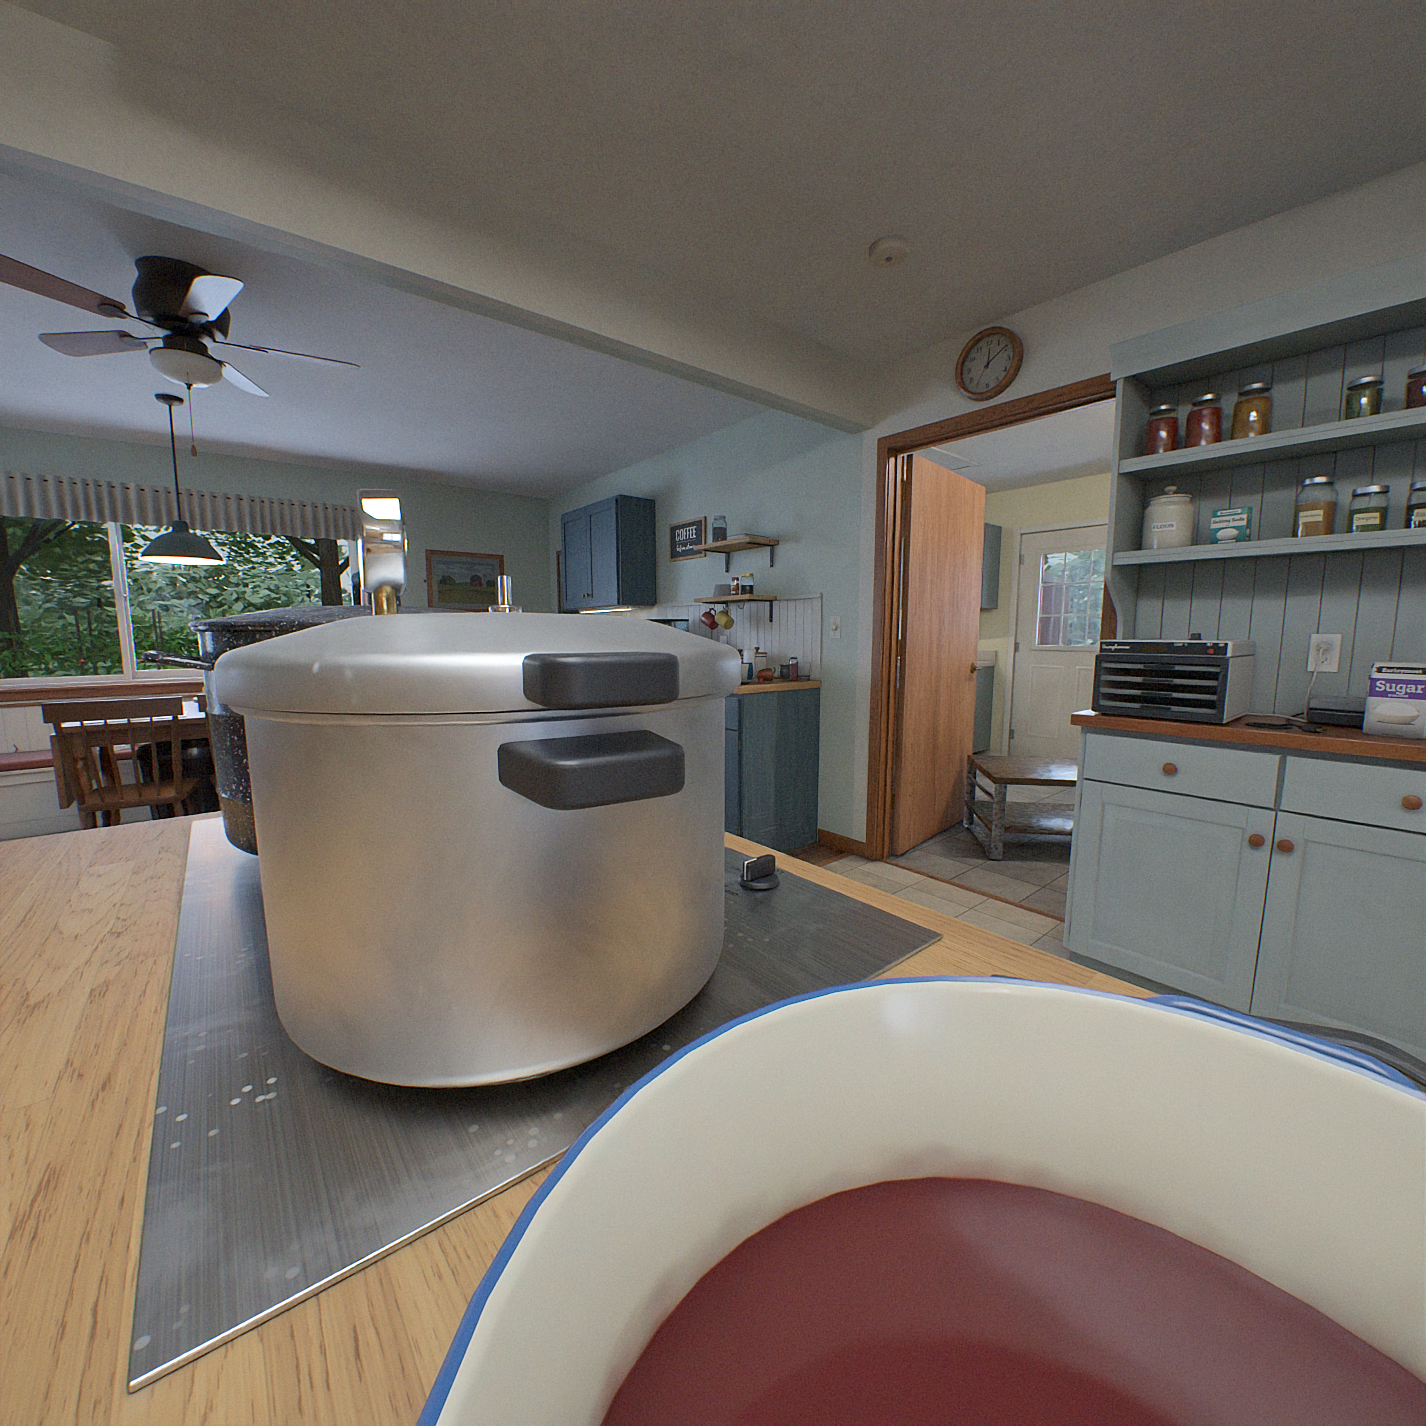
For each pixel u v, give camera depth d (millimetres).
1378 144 1494
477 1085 312
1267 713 1894
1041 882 2865
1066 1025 213
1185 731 1710
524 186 1704
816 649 3332
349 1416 189
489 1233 252
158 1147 287
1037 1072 218
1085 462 4485
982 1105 223
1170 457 1820
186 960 457
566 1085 334
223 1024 382
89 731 2813
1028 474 4844
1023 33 1244
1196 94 1377
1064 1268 193
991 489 5360
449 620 319
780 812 3236
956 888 2805
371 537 349
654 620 3970
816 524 3272
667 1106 174
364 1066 306
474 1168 280
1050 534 5148
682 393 3229
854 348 2711
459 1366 102
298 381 3015
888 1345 172
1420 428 1513
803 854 3252
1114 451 1925
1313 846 1543
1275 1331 172
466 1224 256
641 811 329
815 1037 211
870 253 1988
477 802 288
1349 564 1721
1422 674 1421
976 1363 167
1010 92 1390
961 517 3409
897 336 2596
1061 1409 155
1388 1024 1450
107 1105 317
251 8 1175
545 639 302
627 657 253
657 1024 354
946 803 3600
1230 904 1689
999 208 1790
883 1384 162
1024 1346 171
